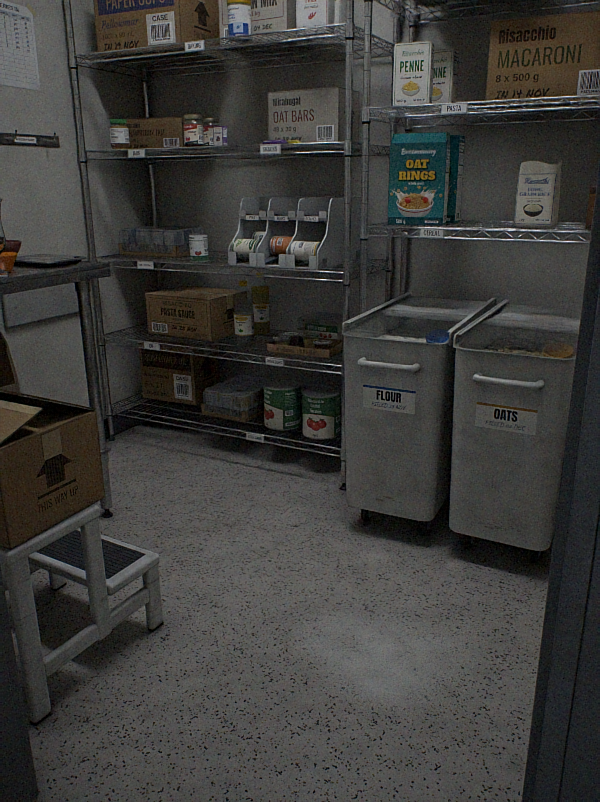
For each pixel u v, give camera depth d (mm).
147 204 3199
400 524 2366
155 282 3327
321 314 2893
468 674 1647
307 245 2435
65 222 2774
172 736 1470
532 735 669
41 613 1892
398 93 2190
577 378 554
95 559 1577
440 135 2185
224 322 2913
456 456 2036
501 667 1670
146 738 1465
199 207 3118
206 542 2257
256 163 2923
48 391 2817
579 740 595
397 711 1534
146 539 2279
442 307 2477
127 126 2826
